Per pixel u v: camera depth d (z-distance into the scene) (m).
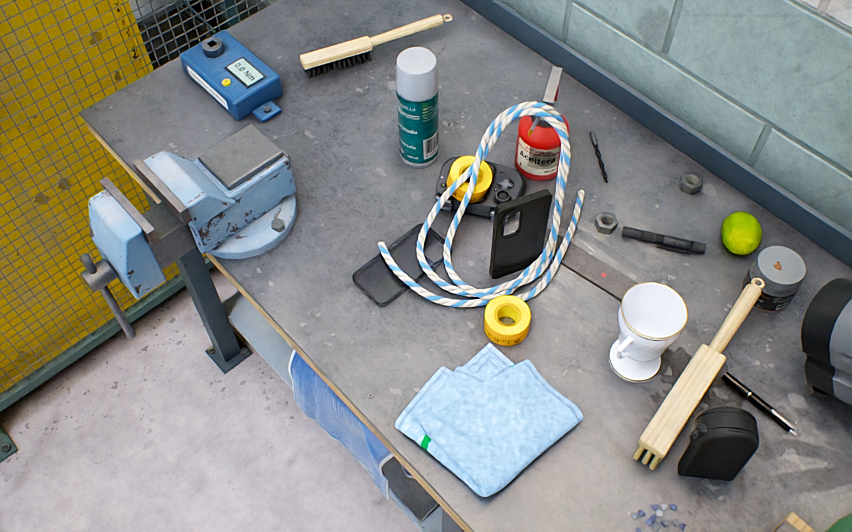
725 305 1.220
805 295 1.228
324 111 1.452
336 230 1.307
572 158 1.384
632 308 1.119
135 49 1.696
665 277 1.249
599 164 1.370
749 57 1.213
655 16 1.303
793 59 1.159
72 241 1.894
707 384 1.075
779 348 1.180
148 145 1.413
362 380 1.160
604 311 1.218
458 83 1.486
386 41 1.506
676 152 1.388
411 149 1.342
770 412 1.112
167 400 2.117
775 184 1.282
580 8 1.421
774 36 1.161
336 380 1.161
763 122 1.266
